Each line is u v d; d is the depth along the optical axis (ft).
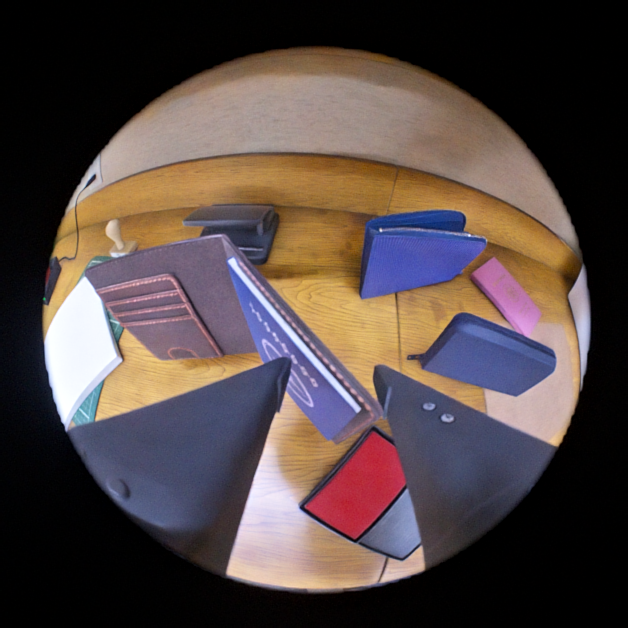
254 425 0.180
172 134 0.960
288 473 0.723
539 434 0.730
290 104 0.888
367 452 0.726
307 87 0.795
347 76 0.715
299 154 1.108
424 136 0.952
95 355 0.797
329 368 0.297
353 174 1.165
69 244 1.298
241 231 1.182
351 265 1.165
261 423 0.197
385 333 0.997
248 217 0.957
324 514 0.617
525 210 1.122
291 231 1.266
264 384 0.247
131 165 1.074
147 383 0.832
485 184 1.090
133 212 1.362
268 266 1.140
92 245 1.243
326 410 0.404
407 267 0.955
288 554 0.557
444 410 0.198
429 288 1.126
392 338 0.987
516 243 1.310
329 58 0.601
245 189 1.281
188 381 0.856
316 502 0.638
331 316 1.024
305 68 0.679
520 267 1.293
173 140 1.000
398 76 0.650
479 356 0.701
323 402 0.386
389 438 0.752
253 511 0.642
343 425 0.372
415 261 0.940
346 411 0.310
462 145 0.926
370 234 0.828
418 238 0.796
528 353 0.598
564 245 1.105
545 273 1.317
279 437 0.783
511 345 0.614
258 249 1.109
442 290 1.126
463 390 0.882
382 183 1.188
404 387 0.261
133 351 0.892
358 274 1.140
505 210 1.128
